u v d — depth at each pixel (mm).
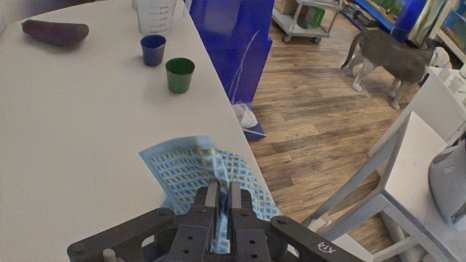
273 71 1947
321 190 1394
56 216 239
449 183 375
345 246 877
